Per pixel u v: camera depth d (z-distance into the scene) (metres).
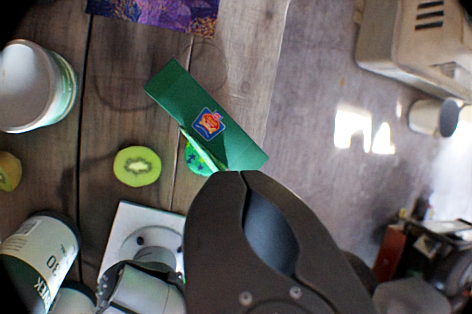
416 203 1.401
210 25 0.307
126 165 0.283
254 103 0.352
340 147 1.440
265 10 0.324
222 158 0.221
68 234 0.283
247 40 0.327
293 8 1.157
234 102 0.342
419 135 1.638
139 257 0.301
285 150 1.332
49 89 0.213
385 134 1.529
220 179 0.132
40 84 0.210
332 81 1.319
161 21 0.288
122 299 0.215
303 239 0.094
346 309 0.071
